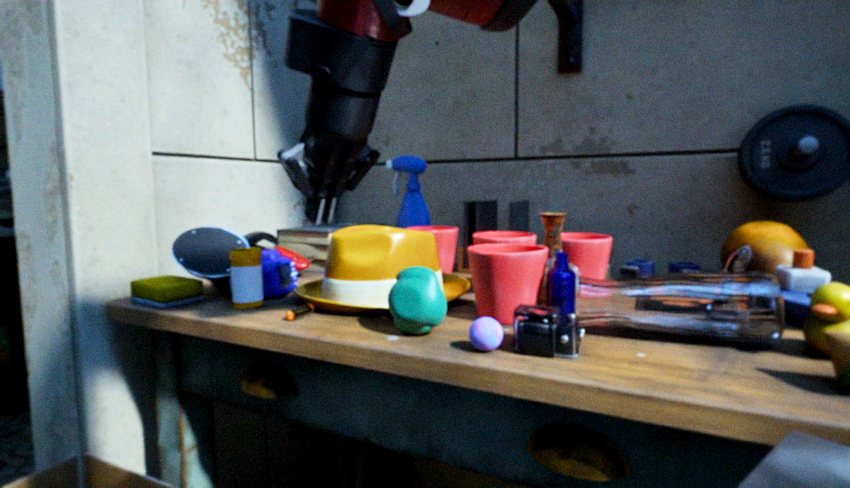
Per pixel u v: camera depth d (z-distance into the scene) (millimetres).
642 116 1008
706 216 971
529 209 1132
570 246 757
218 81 1009
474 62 1162
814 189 818
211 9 988
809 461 324
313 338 584
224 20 1017
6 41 796
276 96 1158
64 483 755
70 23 743
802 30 877
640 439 465
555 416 501
